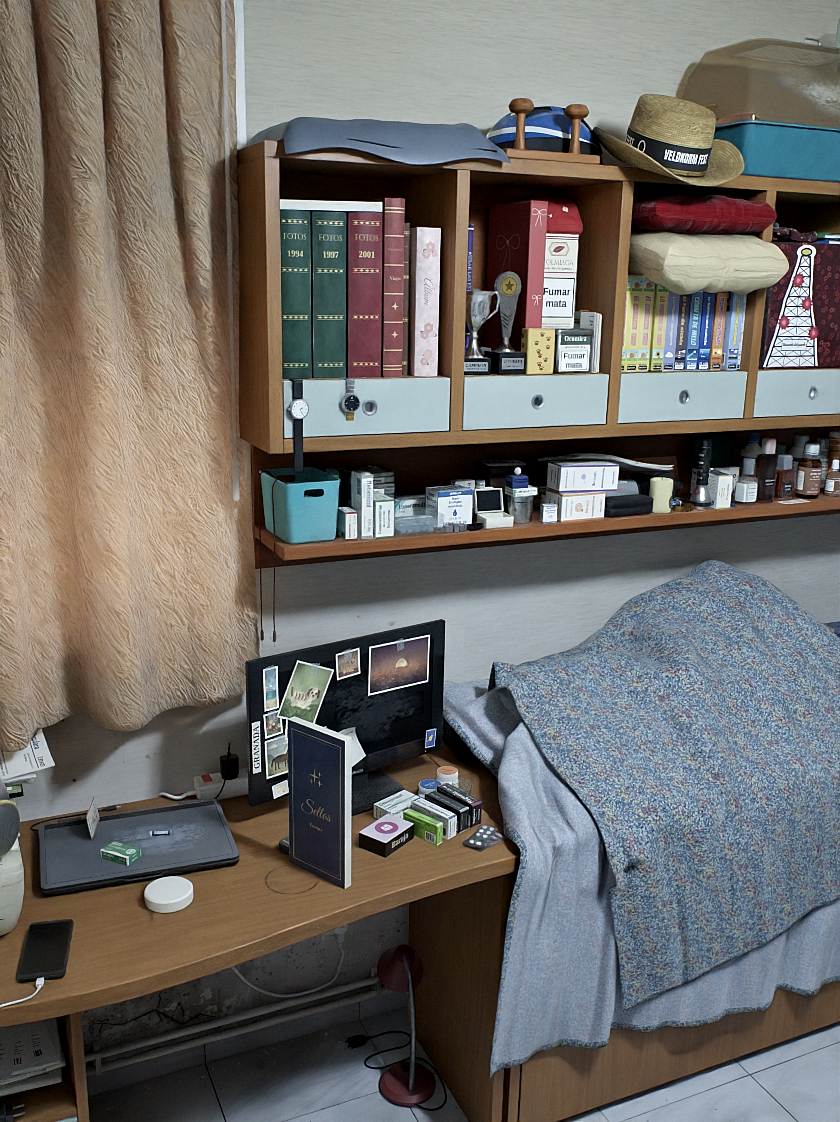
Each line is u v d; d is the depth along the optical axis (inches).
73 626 82.06
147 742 89.31
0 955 67.73
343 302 77.44
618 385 87.37
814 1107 95.40
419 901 99.04
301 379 77.17
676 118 80.14
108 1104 94.18
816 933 97.66
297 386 75.83
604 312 86.74
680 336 90.45
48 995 64.05
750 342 92.14
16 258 72.98
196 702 85.69
